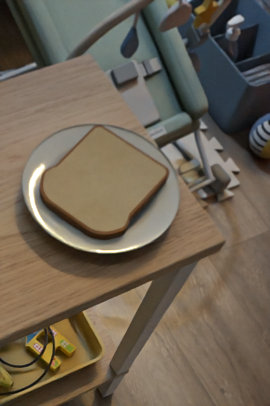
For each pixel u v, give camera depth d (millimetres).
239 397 1018
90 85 570
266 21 1243
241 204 1200
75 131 521
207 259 1137
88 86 569
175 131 1012
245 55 1340
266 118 1178
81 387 860
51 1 967
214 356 1049
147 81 1025
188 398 1011
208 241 499
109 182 486
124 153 499
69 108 555
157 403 1004
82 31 987
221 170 1157
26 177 495
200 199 1186
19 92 560
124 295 1092
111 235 469
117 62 1008
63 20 973
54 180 485
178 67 1003
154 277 494
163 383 1021
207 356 1048
